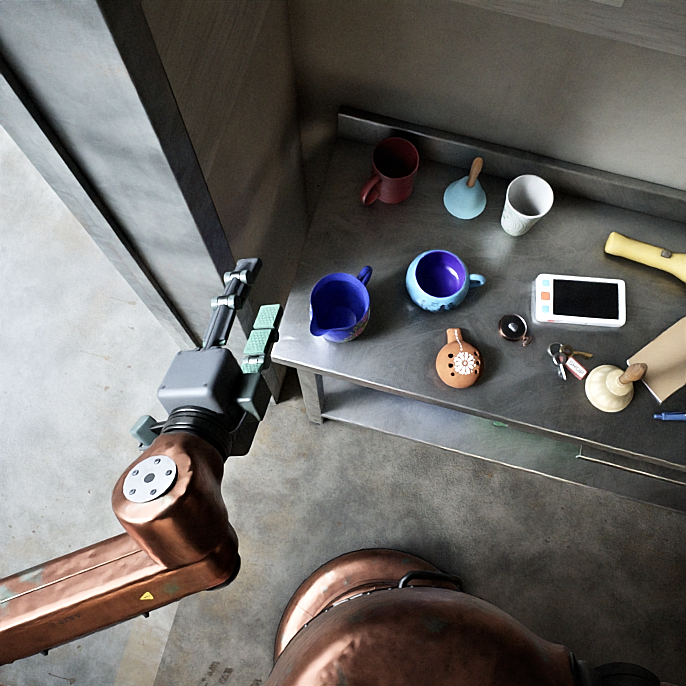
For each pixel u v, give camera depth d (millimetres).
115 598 655
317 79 1306
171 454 634
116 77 676
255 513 2128
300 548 2106
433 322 1342
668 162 1265
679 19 968
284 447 2177
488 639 849
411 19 1101
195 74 825
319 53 1235
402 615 866
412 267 1307
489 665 836
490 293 1357
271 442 2180
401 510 2137
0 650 665
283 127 1328
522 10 1026
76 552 690
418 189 1408
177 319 1461
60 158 854
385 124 1352
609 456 1387
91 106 741
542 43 1076
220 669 2022
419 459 2175
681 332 1340
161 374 2226
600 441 1292
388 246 1377
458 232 1387
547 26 1042
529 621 2066
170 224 999
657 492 1964
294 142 1459
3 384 2211
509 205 1283
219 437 670
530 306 1352
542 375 1320
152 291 1304
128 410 2197
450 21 1083
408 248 1377
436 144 1365
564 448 1990
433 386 1312
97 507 2125
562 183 1377
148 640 2037
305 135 1499
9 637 656
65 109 762
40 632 661
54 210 2355
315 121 1439
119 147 814
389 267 1367
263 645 2039
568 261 1376
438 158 1409
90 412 2194
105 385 2215
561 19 1023
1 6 617
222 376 683
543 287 1341
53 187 984
